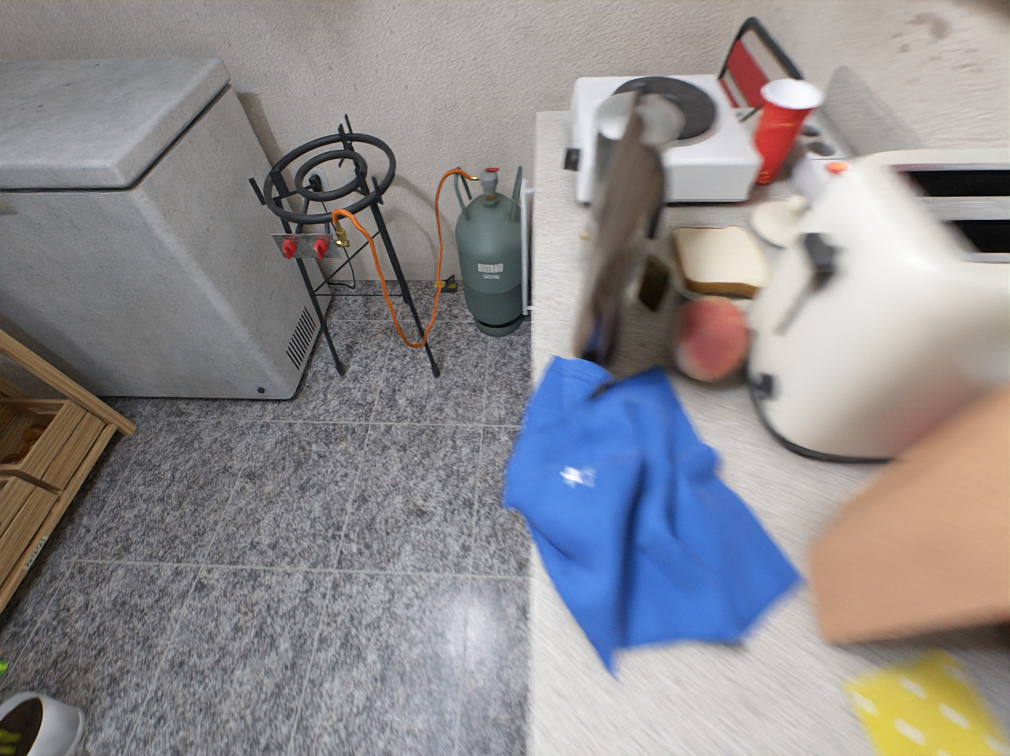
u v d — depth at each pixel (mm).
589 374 415
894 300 270
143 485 1381
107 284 1103
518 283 1488
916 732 277
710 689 297
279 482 1371
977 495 215
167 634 1138
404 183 1535
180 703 1052
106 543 1279
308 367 1631
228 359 1332
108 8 1172
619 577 307
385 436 1452
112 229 968
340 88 1303
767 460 391
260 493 1352
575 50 1203
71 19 1195
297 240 996
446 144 1421
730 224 585
